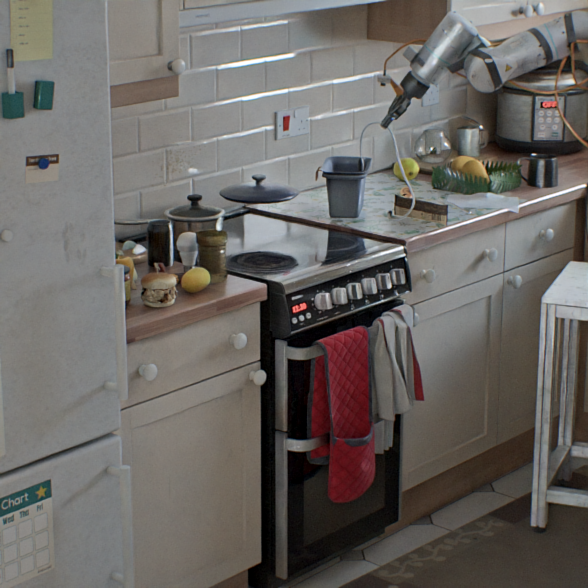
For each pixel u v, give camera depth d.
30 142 3.173
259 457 4.038
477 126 5.483
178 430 3.800
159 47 3.870
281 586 4.322
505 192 4.837
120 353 3.394
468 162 4.882
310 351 3.980
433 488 4.758
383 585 4.313
